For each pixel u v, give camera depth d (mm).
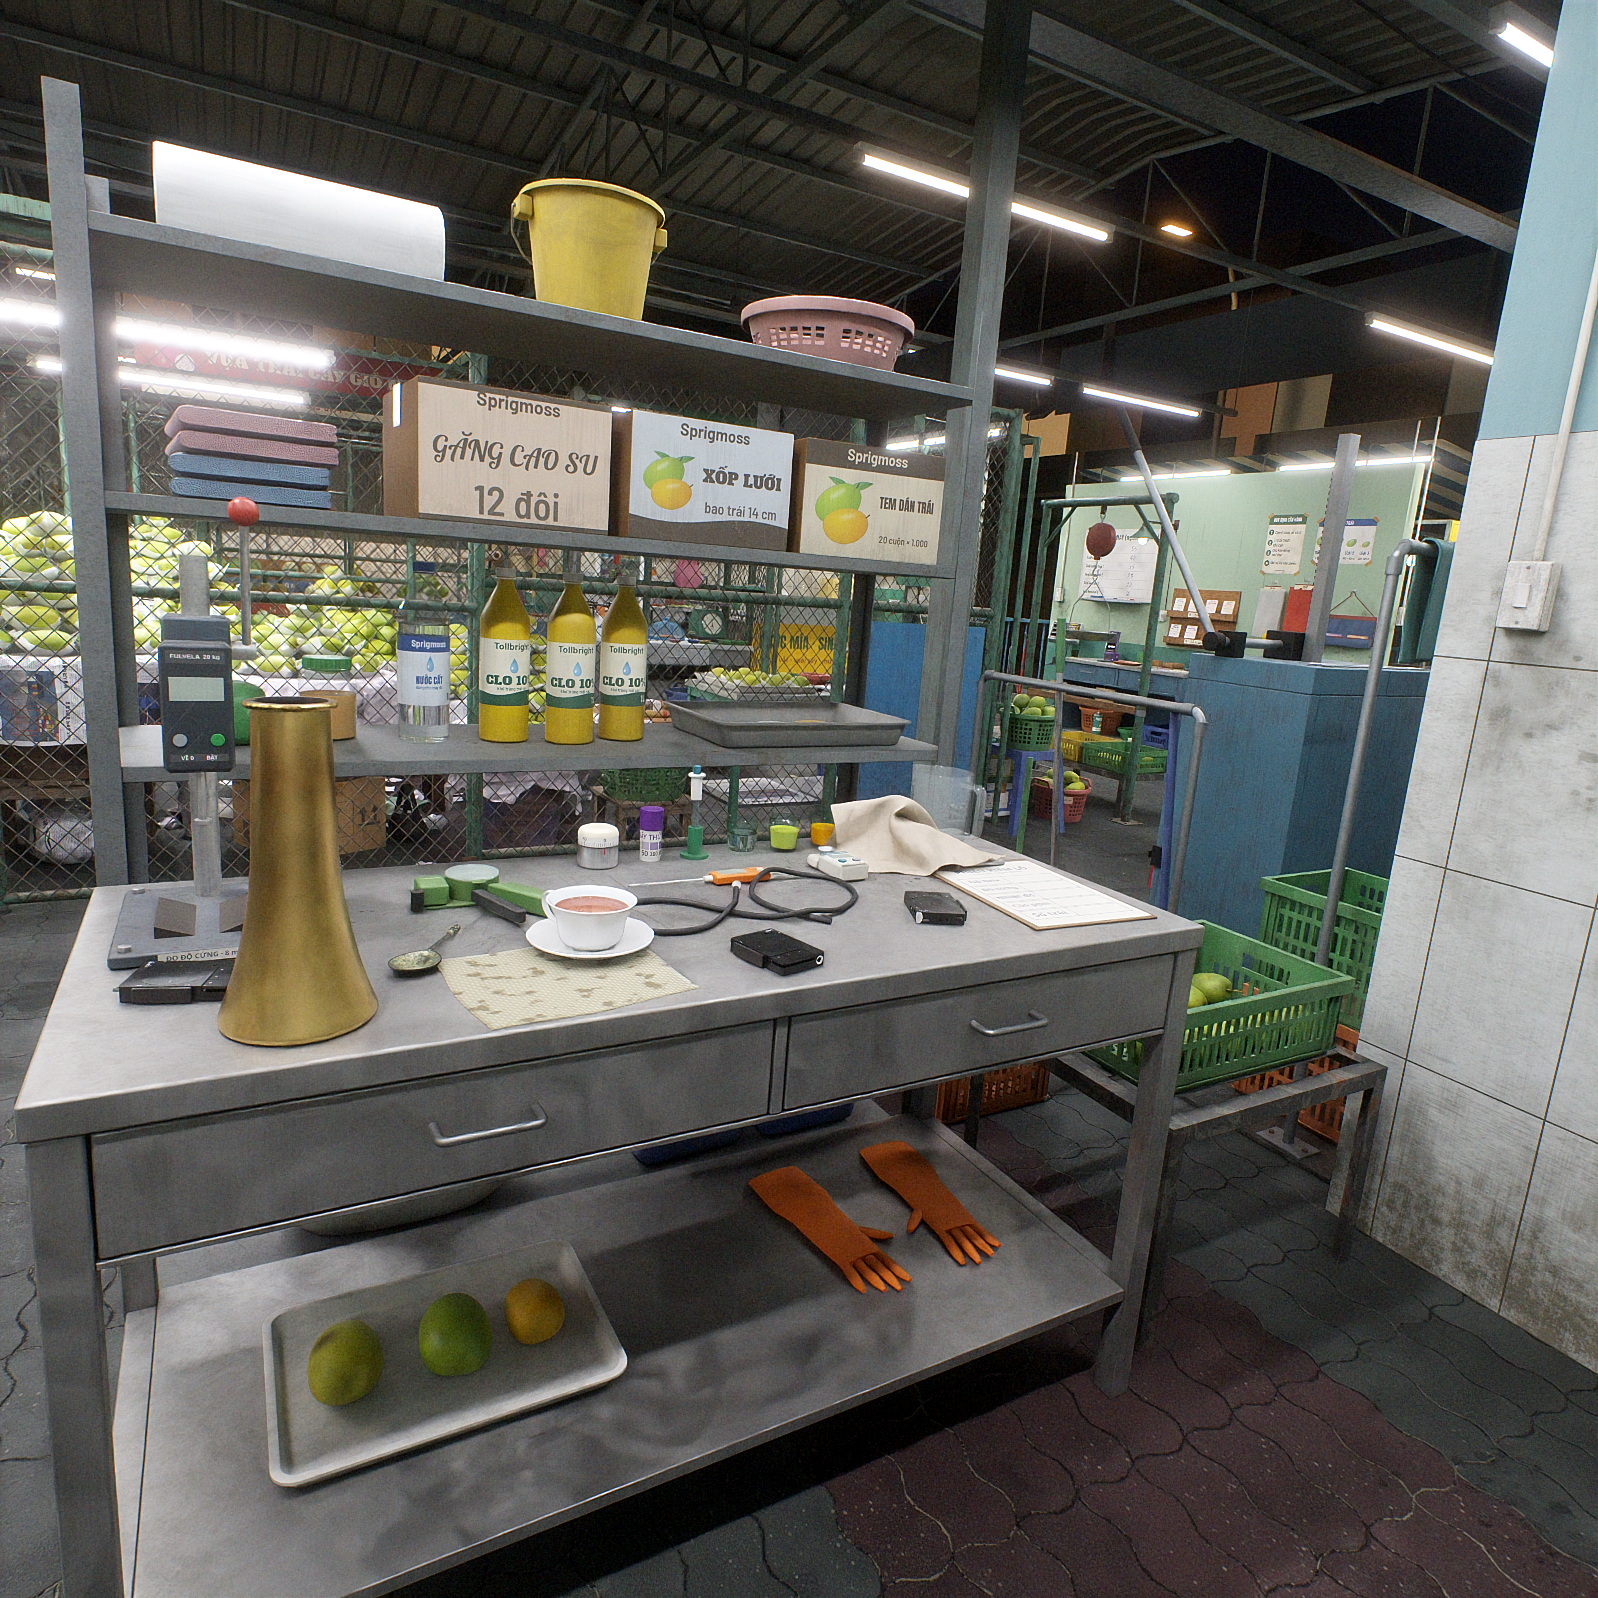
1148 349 8675
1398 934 2033
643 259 1614
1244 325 7860
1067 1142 2389
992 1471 1474
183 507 1295
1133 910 1515
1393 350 6874
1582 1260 1772
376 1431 1227
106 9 6988
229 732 1138
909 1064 1263
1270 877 2580
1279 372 7616
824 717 2193
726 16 6964
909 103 7917
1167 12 6289
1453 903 1939
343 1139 937
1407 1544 1406
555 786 4134
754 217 9947
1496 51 4125
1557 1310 1809
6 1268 1733
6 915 3300
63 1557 889
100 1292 884
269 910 923
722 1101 1136
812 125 3399
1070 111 8020
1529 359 1796
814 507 1794
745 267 11229
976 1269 1608
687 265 11042
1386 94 6726
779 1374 1365
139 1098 839
